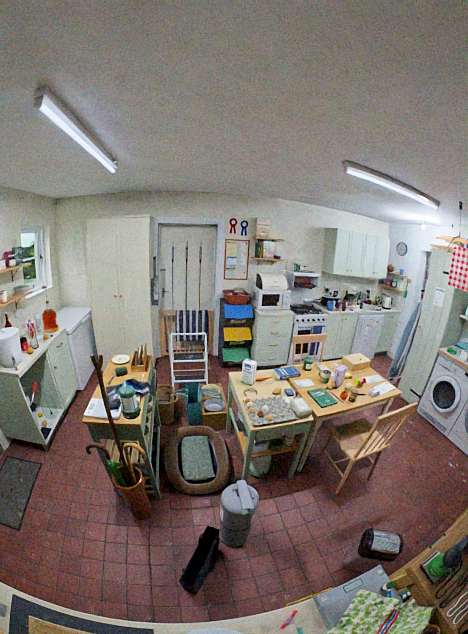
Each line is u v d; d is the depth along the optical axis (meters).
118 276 2.739
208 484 1.504
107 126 0.925
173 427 2.225
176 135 1.164
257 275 3.292
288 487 1.572
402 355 2.712
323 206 3.405
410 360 2.514
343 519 1.200
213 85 0.658
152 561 0.886
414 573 0.276
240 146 1.347
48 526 0.878
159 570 0.829
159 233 3.293
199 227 3.413
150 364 1.760
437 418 1.946
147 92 0.672
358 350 3.561
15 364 1.316
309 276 3.381
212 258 3.587
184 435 1.996
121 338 2.967
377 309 3.491
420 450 1.700
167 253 3.429
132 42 0.358
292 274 3.345
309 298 3.733
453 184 1.060
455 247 1.338
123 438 1.167
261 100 0.759
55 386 1.913
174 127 1.050
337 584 0.686
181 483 1.471
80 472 1.468
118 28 0.282
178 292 3.636
